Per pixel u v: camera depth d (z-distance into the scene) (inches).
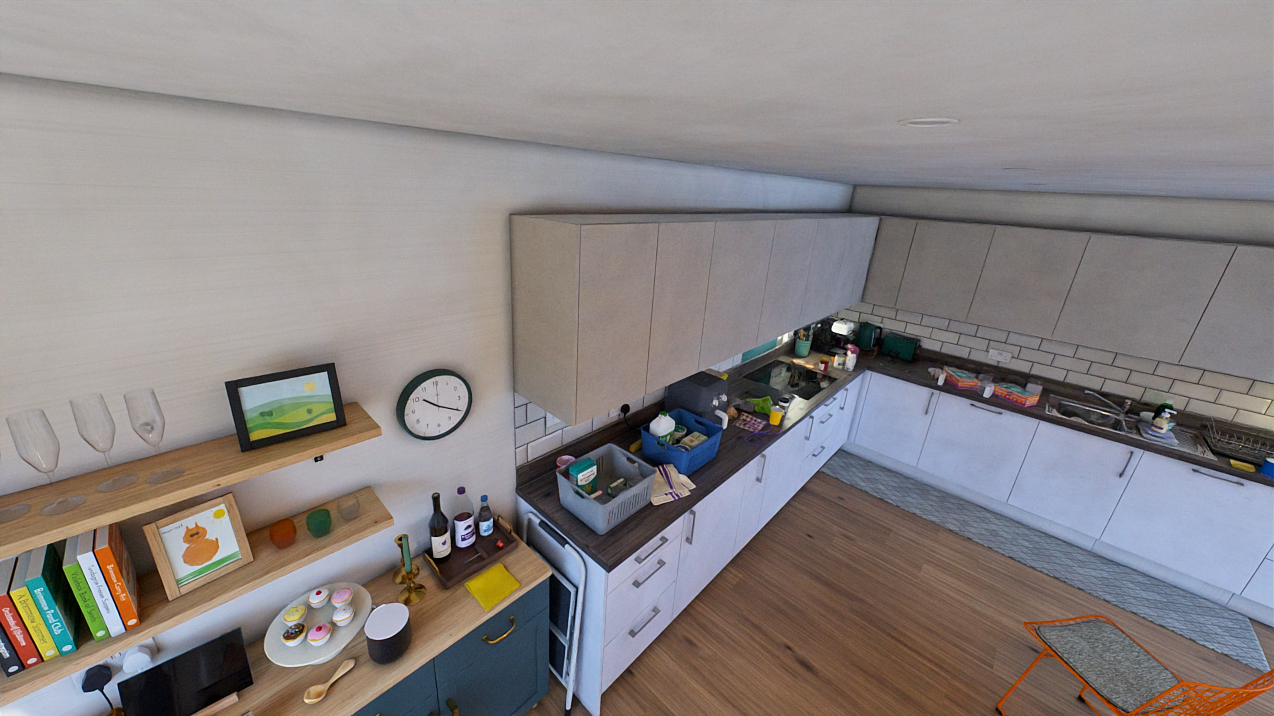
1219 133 28.17
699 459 88.84
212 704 48.45
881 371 148.89
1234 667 94.33
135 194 39.24
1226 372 105.19
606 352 66.80
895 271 148.36
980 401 131.72
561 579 74.39
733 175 106.07
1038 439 124.95
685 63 19.65
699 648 91.66
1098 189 100.84
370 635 52.19
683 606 92.87
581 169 73.44
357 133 49.85
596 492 76.64
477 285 65.43
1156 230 118.03
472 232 62.70
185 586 44.52
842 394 140.66
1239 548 103.75
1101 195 123.55
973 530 129.37
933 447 143.46
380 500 58.91
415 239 57.38
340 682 52.18
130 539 45.10
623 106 31.25
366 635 52.45
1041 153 43.29
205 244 43.32
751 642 93.51
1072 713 83.85
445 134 56.62
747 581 108.14
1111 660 74.79
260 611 55.79
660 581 81.83
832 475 150.86
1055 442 122.57
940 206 148.90
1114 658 75.02
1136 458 112.43
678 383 101.77
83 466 41.36
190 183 41.50
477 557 70.05
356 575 63.80
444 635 58.21
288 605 56.31
